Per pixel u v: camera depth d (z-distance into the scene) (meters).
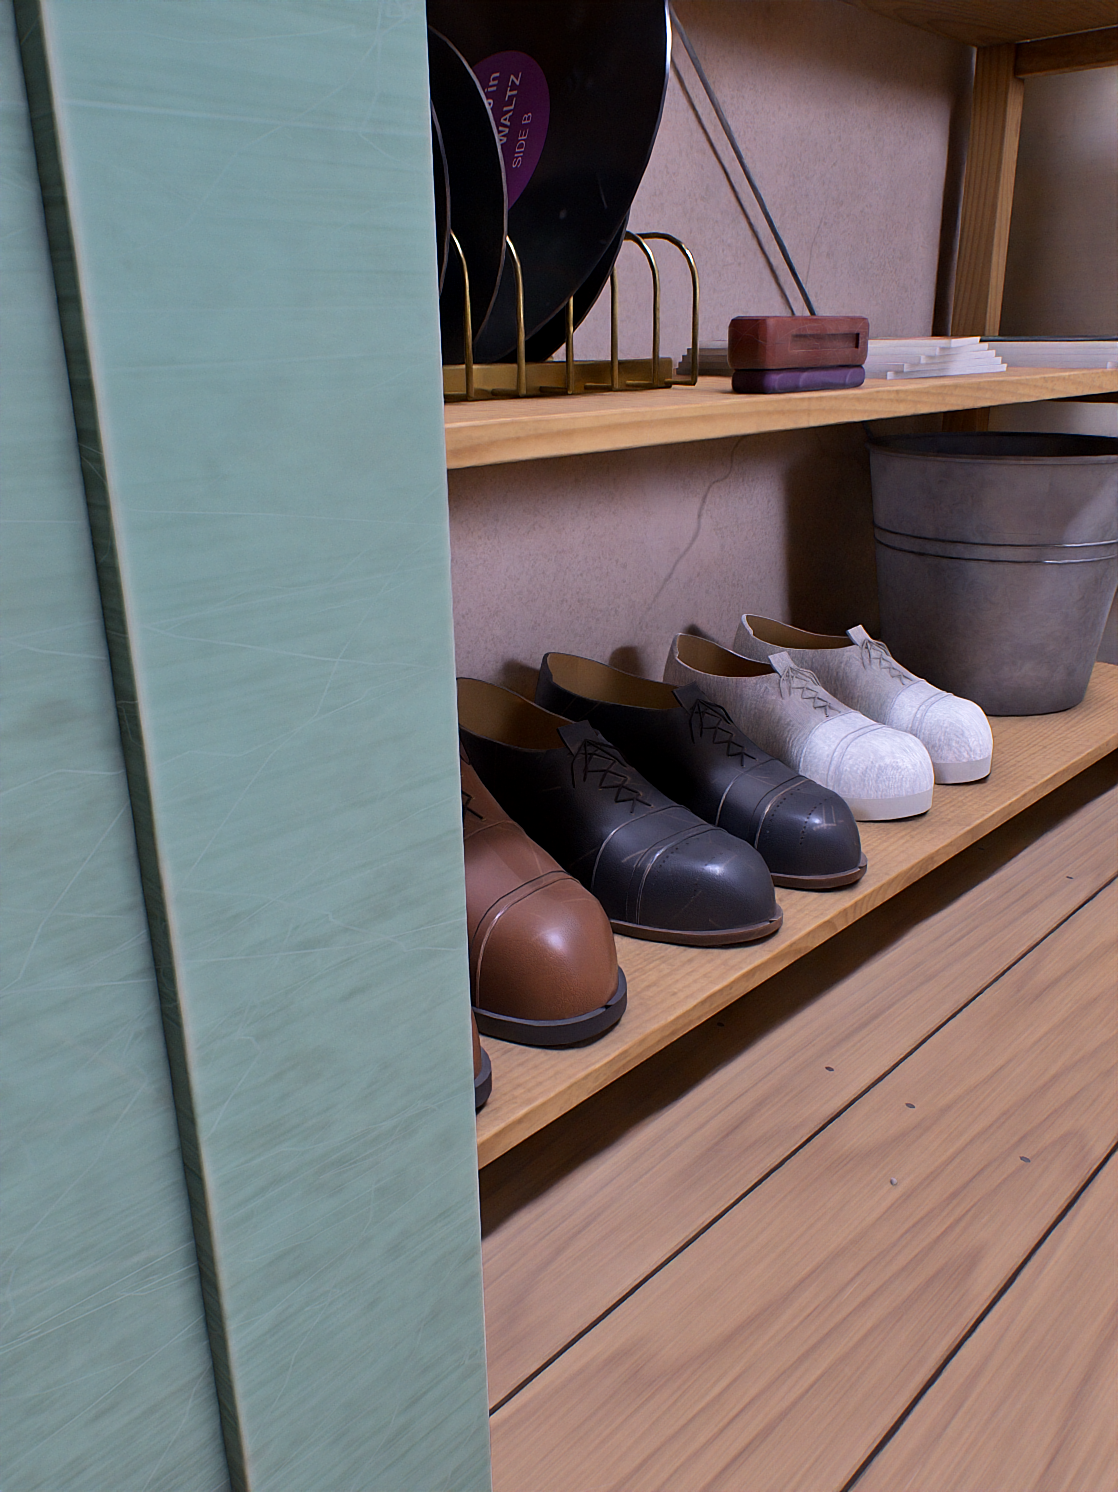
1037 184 1.380
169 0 0.174
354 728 0.230
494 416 0.497
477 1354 0.305
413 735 0.241
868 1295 0.612
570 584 1.067
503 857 0.702
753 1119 0.749
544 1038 0.645
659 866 0.756
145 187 0.178
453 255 0.576
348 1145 0.254
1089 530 1.107
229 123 0.185
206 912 0.215
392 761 0.239
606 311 1.022
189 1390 0.248
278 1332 0.251
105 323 0.178
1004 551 1.114
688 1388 0.559
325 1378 0.265
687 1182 0.694
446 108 0.554
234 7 0.181
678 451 1.135
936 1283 0.619
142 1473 0.244
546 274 0.591
